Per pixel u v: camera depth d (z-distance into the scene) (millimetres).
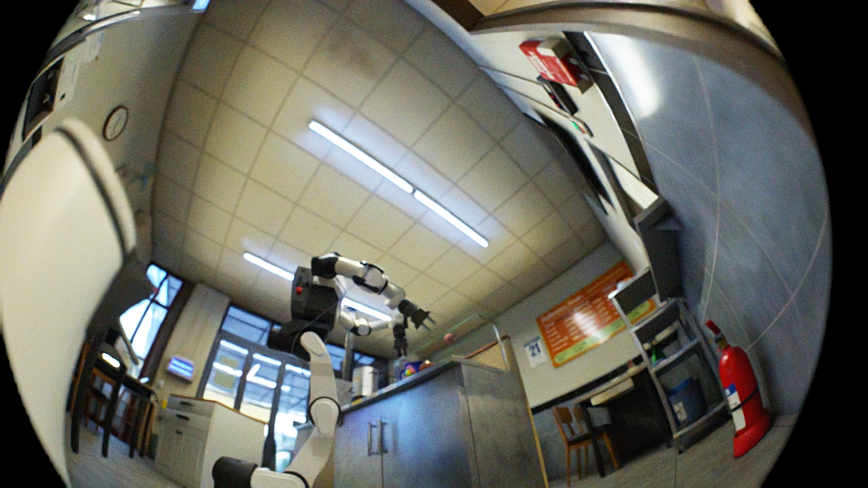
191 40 1355
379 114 2138
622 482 860
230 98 1840
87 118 687
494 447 966
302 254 3178
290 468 749
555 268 3682
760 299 275
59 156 103
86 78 459
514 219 3018
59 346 100
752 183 201
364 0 1463
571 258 3560
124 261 271
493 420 1078
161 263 3087
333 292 1353
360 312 4075
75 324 143
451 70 1906
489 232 3132
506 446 1012
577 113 971
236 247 3016
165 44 1081
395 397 1435
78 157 139
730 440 318
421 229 3040
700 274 698
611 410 2229
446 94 2045
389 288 1298
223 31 1403
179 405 1498
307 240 3033
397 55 1799
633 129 595
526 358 3590
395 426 1245
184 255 3026
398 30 1659
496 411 1133
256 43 1562
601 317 2956
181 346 2673
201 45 1426
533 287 3950
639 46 290
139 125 1422
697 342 951
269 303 3821
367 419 1451
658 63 279
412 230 3042
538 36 645
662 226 739
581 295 3335
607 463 1946
